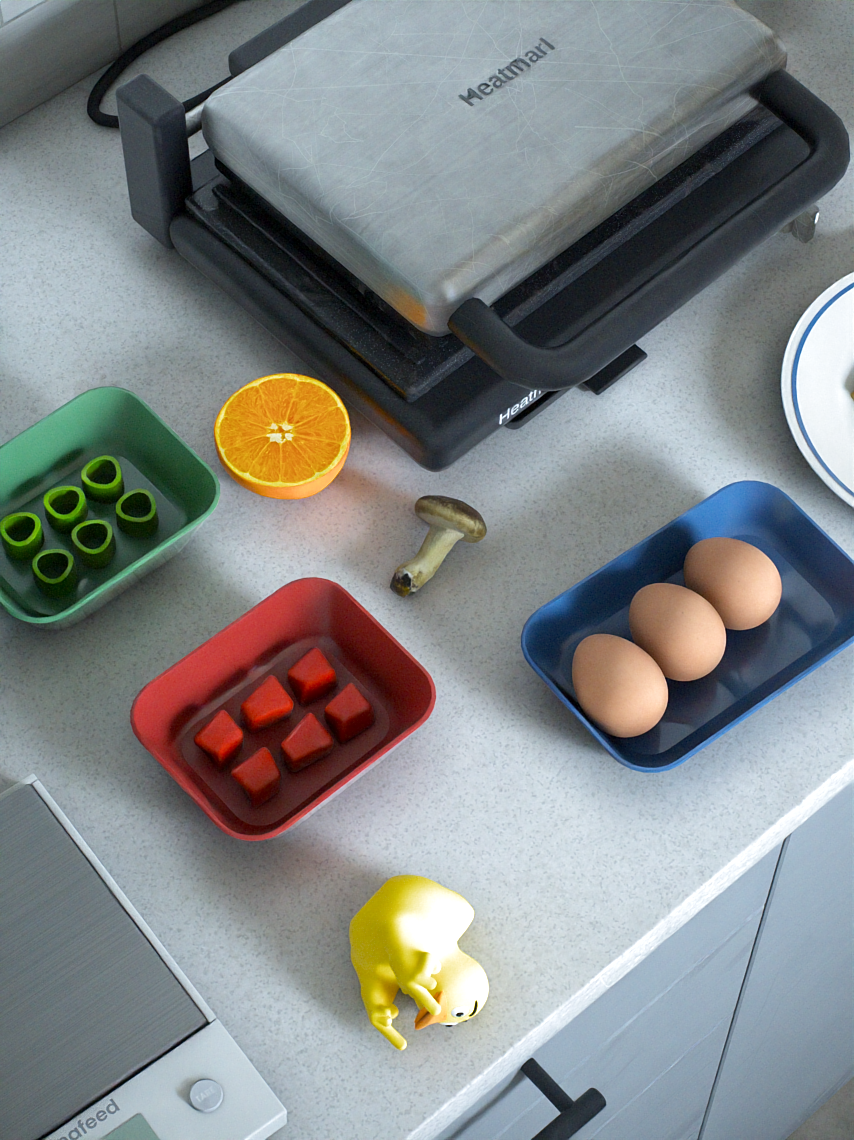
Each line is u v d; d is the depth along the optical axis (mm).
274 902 1177
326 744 1199
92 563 1266
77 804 1205
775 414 1340
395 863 1189
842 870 1452
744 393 1348
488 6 1343
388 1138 1113
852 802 1359
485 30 1333
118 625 1262
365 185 1271
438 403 1285
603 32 1333
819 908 1476
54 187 1426
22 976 1131
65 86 1467
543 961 1162
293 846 1194
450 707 1237
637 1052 1395
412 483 1313
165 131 1305
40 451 1290
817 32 1500
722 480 1315
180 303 1379
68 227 1409
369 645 1225
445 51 1324
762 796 1211
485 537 1294
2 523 1269
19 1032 1116
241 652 1226
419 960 1108
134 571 1242
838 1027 1776
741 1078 1652
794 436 1305
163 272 1391
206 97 1458
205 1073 1110
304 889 1181
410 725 1198
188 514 1286
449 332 1262
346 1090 1126
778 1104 1812
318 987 1153
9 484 1286
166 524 1286
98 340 1364
